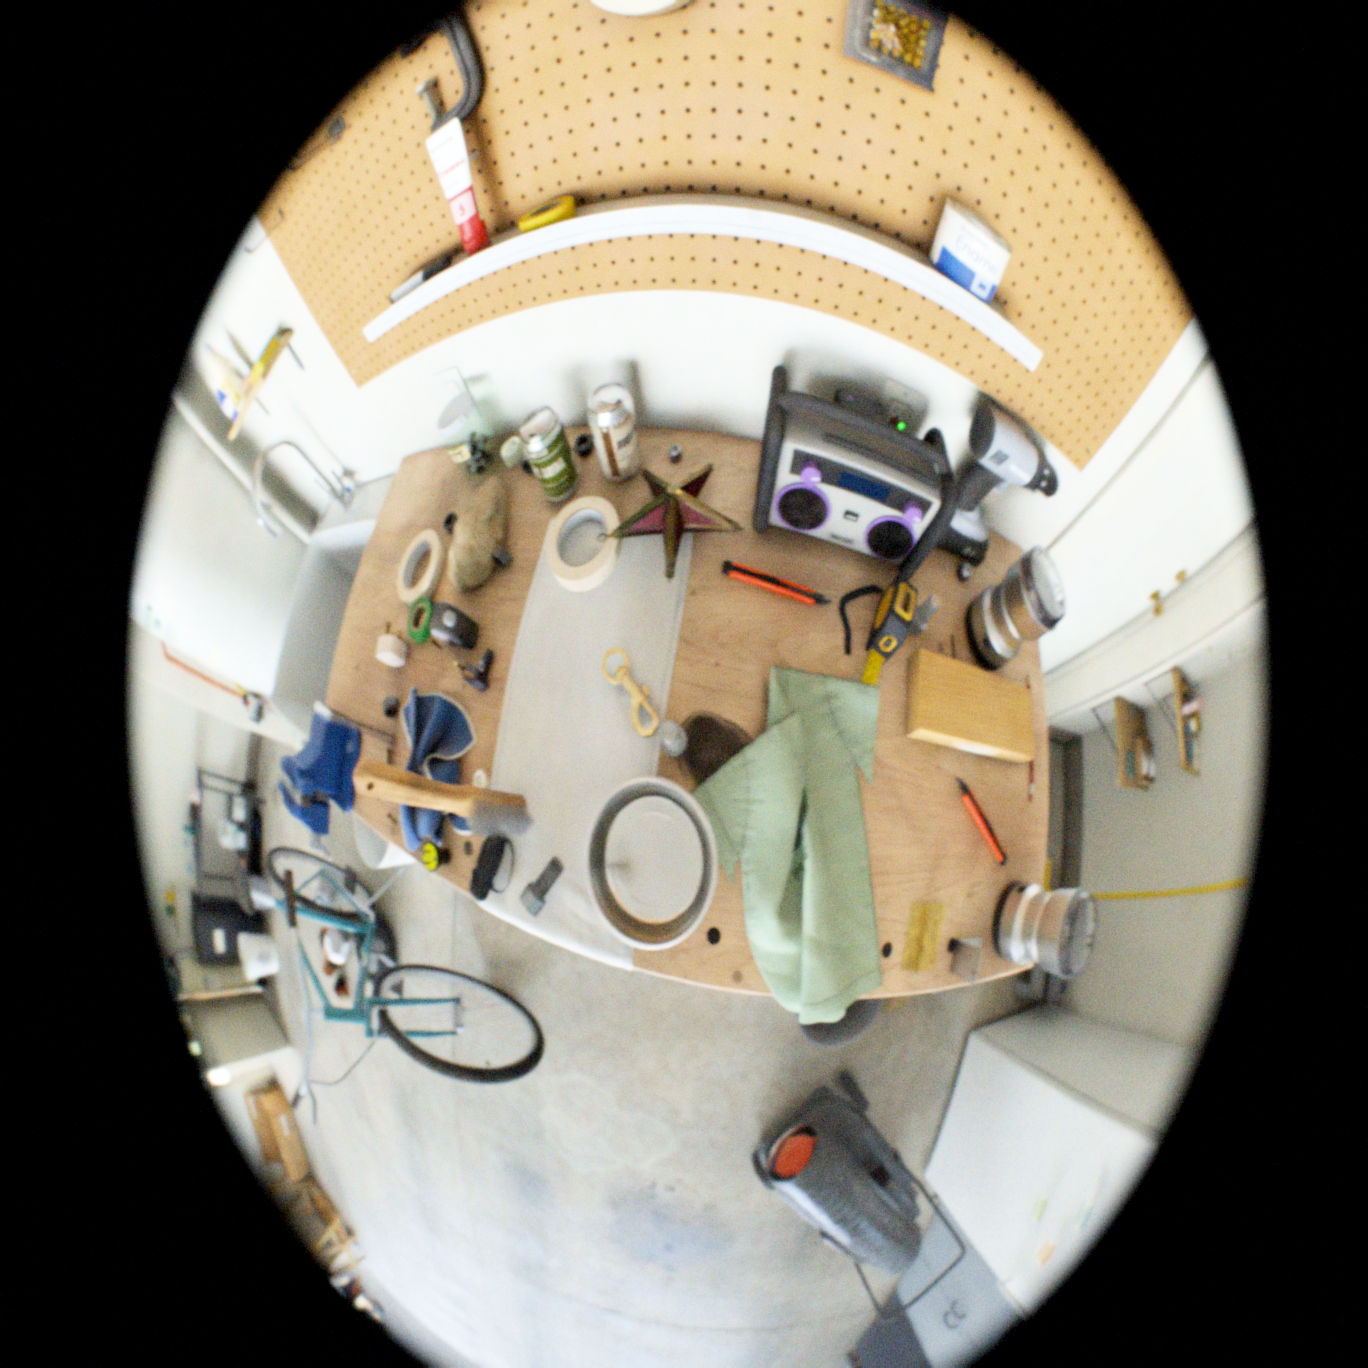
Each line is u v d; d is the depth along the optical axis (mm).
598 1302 677
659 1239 855
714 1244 844
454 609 424
